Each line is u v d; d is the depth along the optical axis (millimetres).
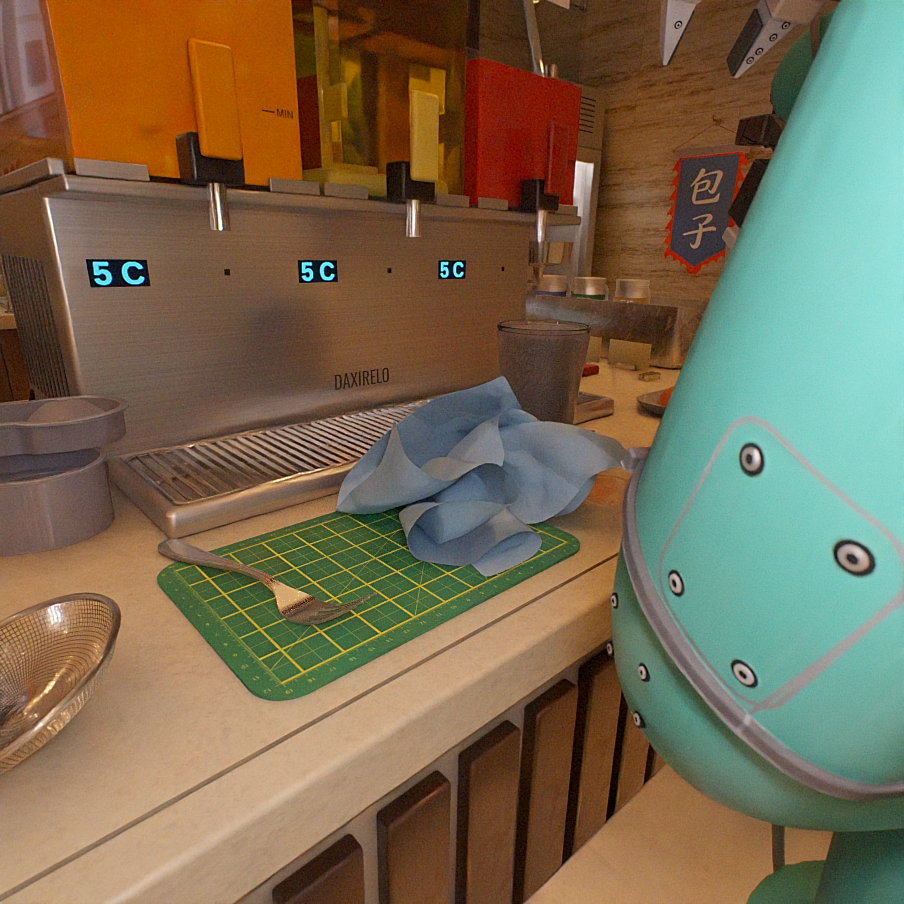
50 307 562
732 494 95
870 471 73
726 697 107
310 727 289
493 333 900
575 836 482
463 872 387
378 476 486
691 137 3236
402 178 597
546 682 416
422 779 346
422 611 377
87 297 542
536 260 1012
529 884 445
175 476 533
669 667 123
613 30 3434
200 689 312
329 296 702
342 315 720
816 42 425
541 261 1012
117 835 236
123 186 463
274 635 351
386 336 771
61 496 445
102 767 266
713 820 382
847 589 81
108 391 572
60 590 399
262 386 675
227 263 616
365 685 316
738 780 119
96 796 252
